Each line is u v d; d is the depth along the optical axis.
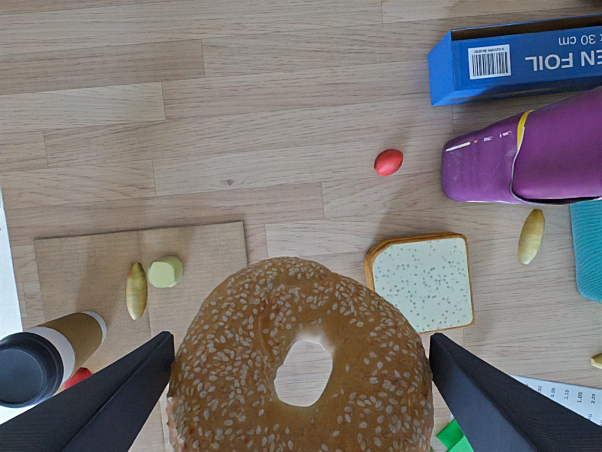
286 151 0.388
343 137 0.388
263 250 0.396
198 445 0.095
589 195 0.204
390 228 0.396
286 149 0.388
